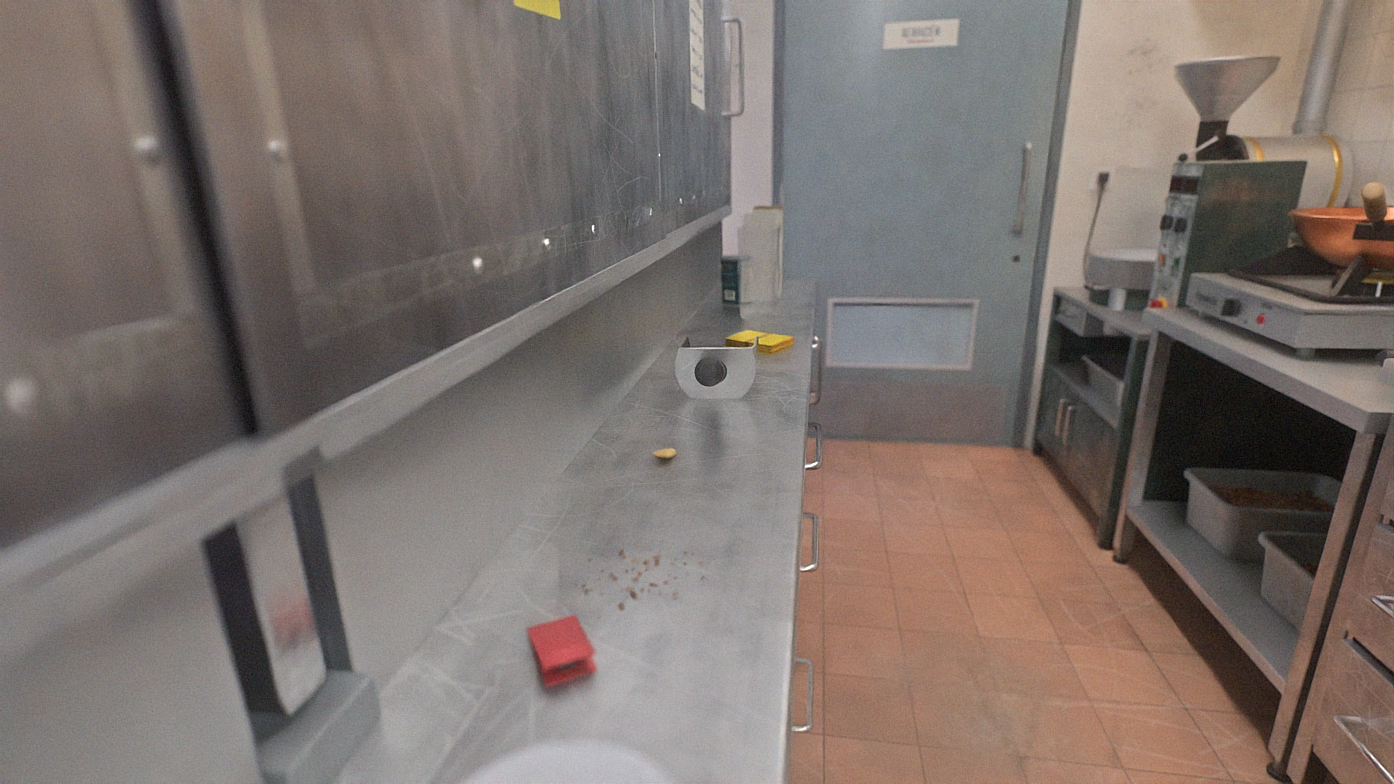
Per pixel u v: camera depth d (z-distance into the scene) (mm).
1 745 227
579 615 494
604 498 665
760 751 377
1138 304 2324
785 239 2958
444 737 391
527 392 629
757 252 1548
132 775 271
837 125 2790
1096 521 2441
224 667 312
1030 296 2868
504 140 517
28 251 220
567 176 647
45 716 240
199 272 280
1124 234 2740
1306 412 2038
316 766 353
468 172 466
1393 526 1166
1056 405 2725
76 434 235
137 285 254
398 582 441
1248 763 1472
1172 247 2051
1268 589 1645
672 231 1170
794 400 923
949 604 2008
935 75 2680
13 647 206
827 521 2481
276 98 301
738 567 547
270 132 298
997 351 2956
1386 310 1426
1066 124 2657
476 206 478
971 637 1869
